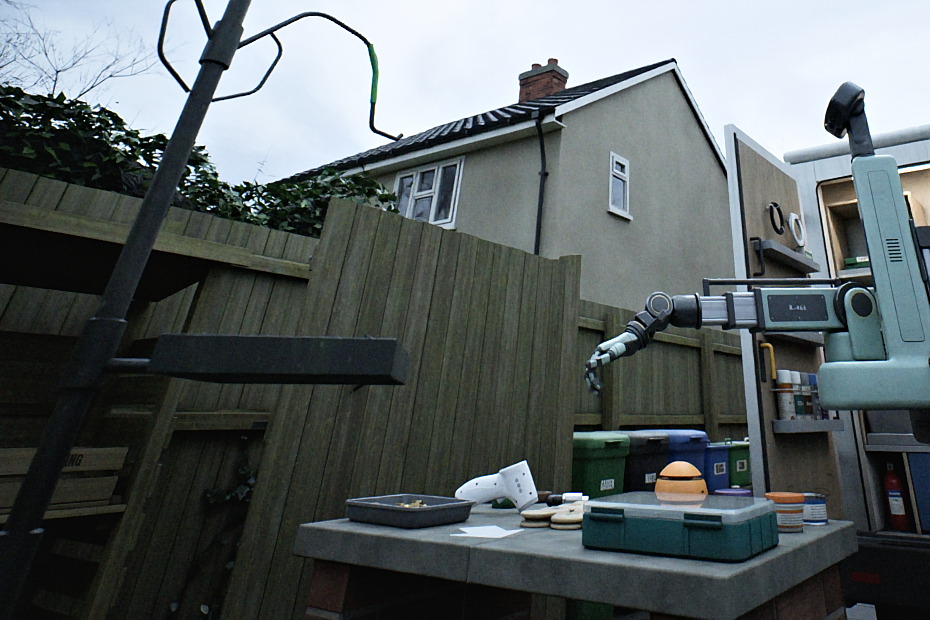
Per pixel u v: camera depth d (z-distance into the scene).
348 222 2.585
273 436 2.126
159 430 2.122
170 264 2.403
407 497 1.339
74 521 2.038
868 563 2.623
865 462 2.905
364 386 2.443
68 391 0.579
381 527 1.159
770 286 2.707
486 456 2.828
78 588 2.013
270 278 3.251
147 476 2.062
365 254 2.608
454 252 3.006
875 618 3.634
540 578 0.917
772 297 1.589
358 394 2.414
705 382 6.510
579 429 4.854
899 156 3.388
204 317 2.328
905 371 1.367
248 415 2.948
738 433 6.954
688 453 4.554
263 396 3.070
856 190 1.625
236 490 2.866
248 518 2.000
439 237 2.957
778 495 1.127
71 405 0.575
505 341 3.118
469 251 3.087
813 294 1.608
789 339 2.635
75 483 1.935
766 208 2.933
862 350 1.512
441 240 2.962
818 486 2.519
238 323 3.064
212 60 0.767
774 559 0.917
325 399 2.305
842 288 1.607
